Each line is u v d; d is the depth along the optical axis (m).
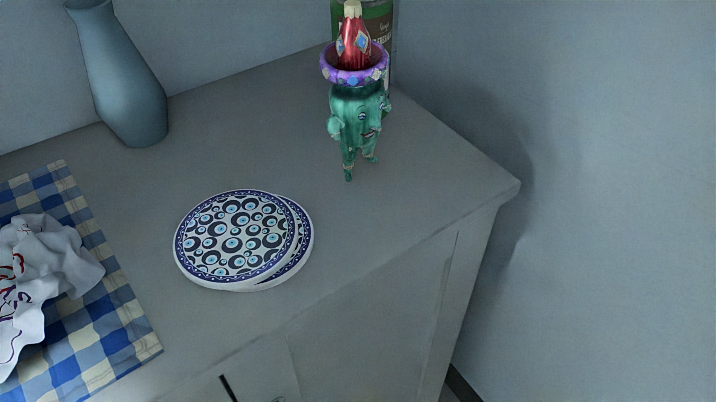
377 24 0.420
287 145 0.477
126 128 0.449
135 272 0.374
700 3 0.357
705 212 0.423
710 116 0.385
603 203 0.512
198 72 0.545
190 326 0.341
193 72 0.542
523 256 0.668
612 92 0.448
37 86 0.457
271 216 0.390
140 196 0.431
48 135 0.491
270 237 0.375
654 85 0.412
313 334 0.403
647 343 0.546
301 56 0.594
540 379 0.769
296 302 0.354
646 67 0.411
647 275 0.505
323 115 0.511
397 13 0.666
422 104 0.713
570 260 0.592
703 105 0.386
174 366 0.321
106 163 0.462
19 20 0.417
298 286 0.364
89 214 0.415
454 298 0.561
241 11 0.530
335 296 0.363
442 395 1.095
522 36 0.506
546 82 0.506
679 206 0.441
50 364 0.322
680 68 0.388
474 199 0.424
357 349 0.503
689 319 0.485
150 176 0.449
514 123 0.571
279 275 0.360
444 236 0.412
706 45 0.366
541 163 0.563
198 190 0.435
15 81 0.444
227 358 0.327
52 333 0.338
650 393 0.576
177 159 0.465
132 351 0.328
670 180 0.437
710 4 0.352
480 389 0.976
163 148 0.476
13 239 0.389
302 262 0.370
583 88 0.472
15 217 0.389
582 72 0.465
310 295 0.358
